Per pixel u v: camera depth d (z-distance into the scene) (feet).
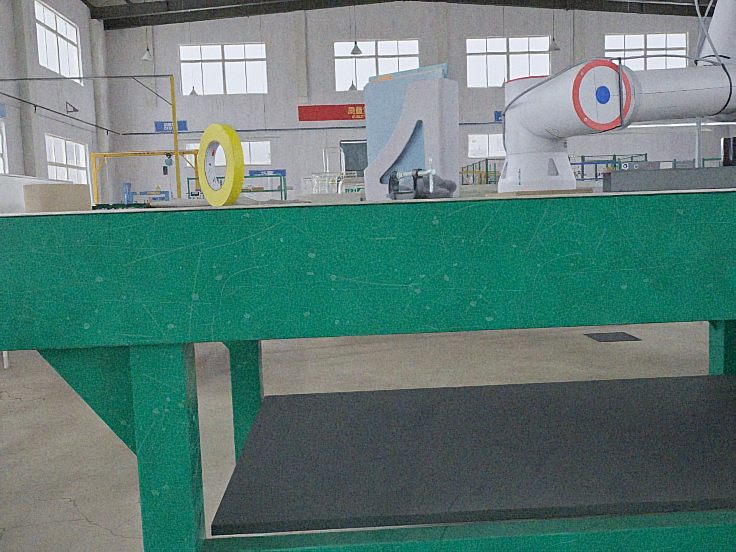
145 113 87.992
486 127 90.100
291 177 89.584
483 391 6.046
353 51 63.962
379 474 4.236
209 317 3.239
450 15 88.537
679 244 3.307
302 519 3.654
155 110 88.013
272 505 3.841
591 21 89.410
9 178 12.026
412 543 3.500
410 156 5.539
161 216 3.185
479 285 3.283
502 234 3.264
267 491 4.037
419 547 3.504
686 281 3.326
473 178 82.801
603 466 4.237
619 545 3.551
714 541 3.572
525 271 3.286
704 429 4.850
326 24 87.951
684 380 6.177
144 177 88.745
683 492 3.822
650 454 4.410
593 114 3.656
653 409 5.354
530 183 4.102
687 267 3.320
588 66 3.622
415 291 3.272
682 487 3.888
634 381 6.203
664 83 3.860
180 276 3.215
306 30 87.911
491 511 3.692
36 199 3.622
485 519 3.694
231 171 3.374
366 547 3.491
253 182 89.426
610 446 4.579
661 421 5.058
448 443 4.748
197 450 3.533
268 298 3.243
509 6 88.763
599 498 3.782
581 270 3.298
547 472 4.174
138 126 88.106
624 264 3.305
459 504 3.769
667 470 4.140
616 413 5.286
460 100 89.618
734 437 4.667
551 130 3.941
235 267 3.223
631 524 3.602
